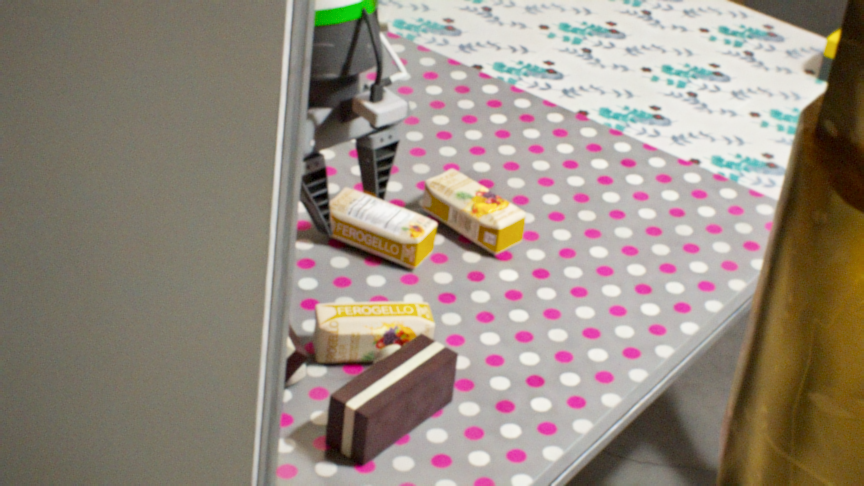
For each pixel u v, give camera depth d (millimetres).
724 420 192
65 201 1115
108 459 1198
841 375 166
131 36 1023
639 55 2175
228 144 1013
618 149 1988
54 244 1139
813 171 164
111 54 1038
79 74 1061
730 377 3029
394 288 1729
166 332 1110
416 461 1530
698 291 1782
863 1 159
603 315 1731
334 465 1514
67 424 1209
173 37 1004
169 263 1083
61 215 1123
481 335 1684
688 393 2981
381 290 1724
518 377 1639
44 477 1249
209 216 1046
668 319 1738
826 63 2159
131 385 1152
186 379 1117
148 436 1163
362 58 1689
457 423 1576
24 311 1185
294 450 1524
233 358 1084
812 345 167
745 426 180
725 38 2237
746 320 3168
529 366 1654
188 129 1026
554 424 1590
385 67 2080
